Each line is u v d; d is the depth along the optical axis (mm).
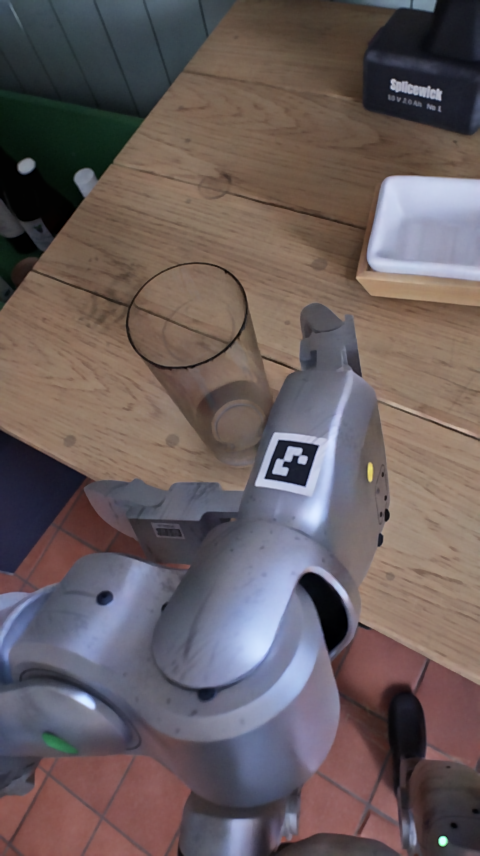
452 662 322
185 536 213
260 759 132
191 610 146
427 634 331
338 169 493
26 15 838
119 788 1131
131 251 503
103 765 1155
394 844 1004
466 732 1051
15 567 1362
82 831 1113
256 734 127
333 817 1039
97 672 146
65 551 1366
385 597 344
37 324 490
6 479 1192
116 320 474
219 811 490
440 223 420
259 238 479
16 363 477
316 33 576
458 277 380
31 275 516
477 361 394
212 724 126
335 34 570
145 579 169
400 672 1115
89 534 1371
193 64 596
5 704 167
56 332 482
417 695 1093
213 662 133
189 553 219
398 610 339
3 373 476
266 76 564
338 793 1053
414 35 458
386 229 406
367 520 204
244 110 549
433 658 339
